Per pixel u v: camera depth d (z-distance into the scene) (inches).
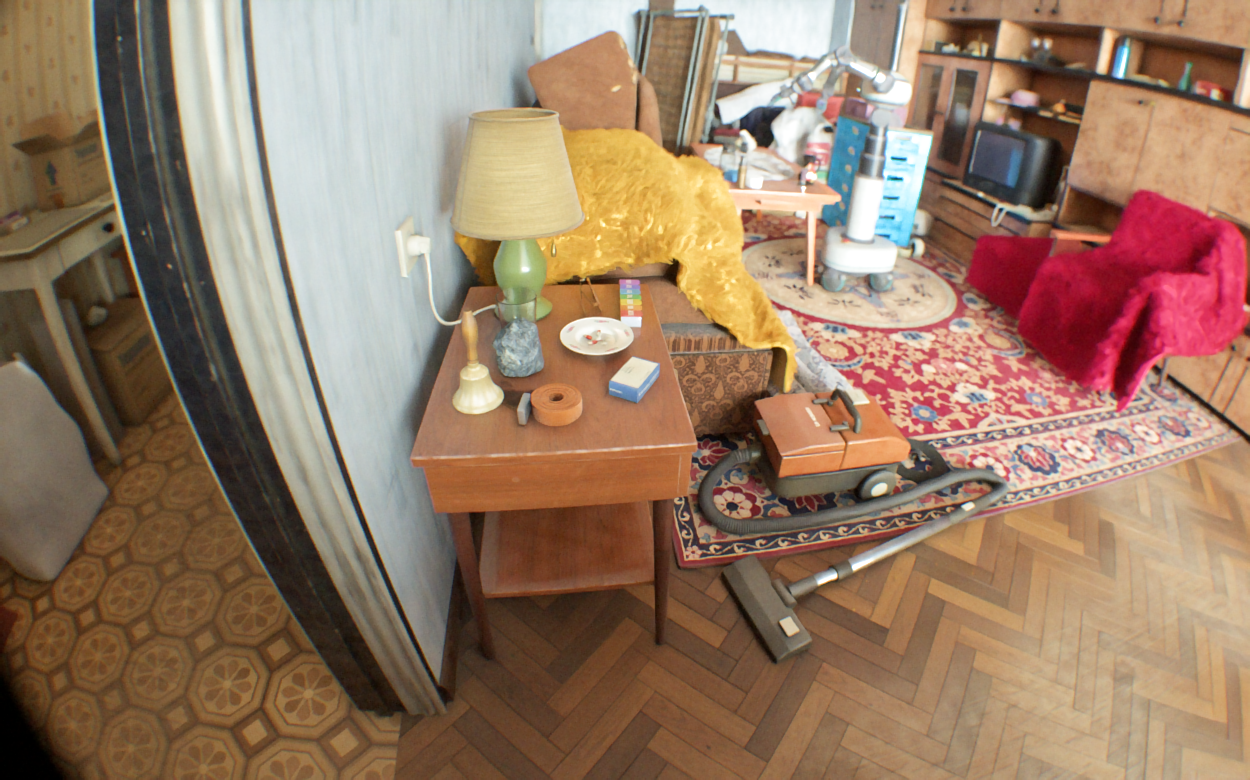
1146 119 86.84
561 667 39.61
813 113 159.00
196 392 19.69
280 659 35.14
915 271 125.77
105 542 38.75
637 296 46.03
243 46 14.53
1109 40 94.50
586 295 47.78
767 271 117.63
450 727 33.76
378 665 30.74
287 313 19.06
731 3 188.45
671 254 50.20
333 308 23.50
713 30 145.27
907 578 49.54
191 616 35.75
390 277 31.96
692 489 58.81
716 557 50.79
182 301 17.41
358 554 25.52
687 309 57.09
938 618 45.35
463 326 30.42
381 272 30.32
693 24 146.48
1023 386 82.50
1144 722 33.29
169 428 55.93
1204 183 76.11
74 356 41.84
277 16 16.55
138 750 23.35
